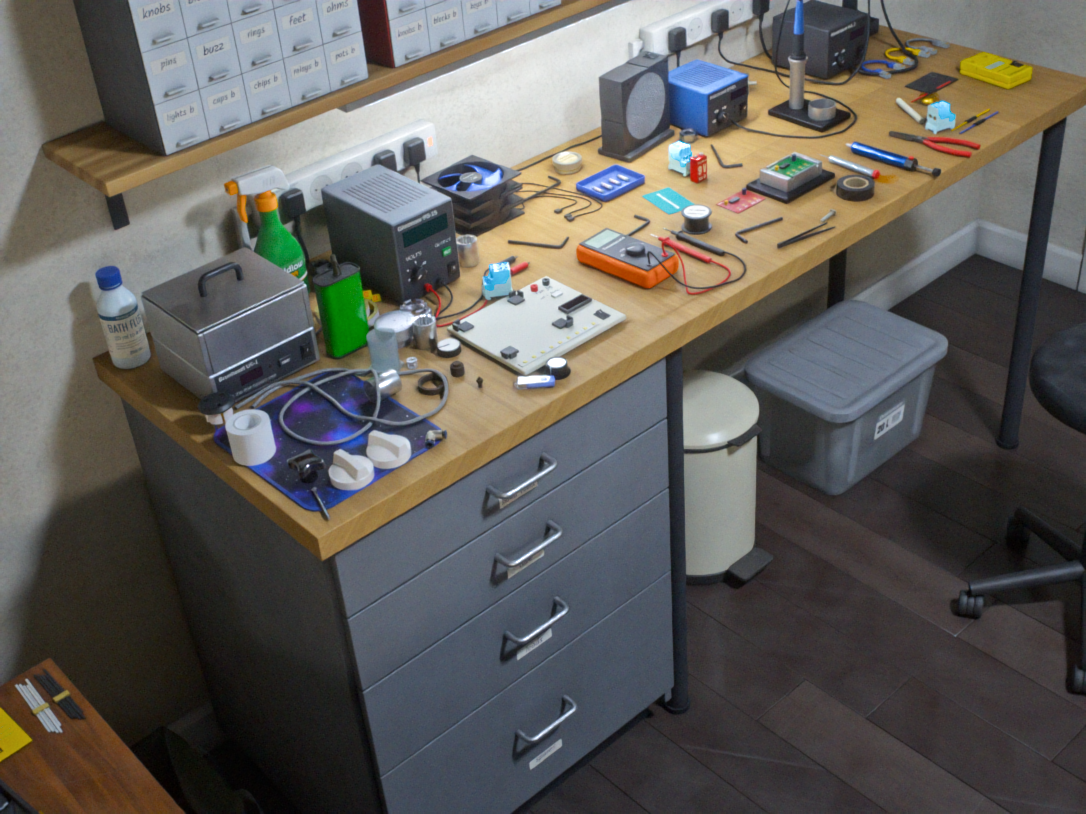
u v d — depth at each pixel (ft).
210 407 6.034
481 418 6.091
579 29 8.141
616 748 8.090
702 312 6.679
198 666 8.042
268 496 5.746
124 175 5.827
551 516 6.556
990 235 12.256
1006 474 9.876
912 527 9.485
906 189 7.565
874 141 8.090
